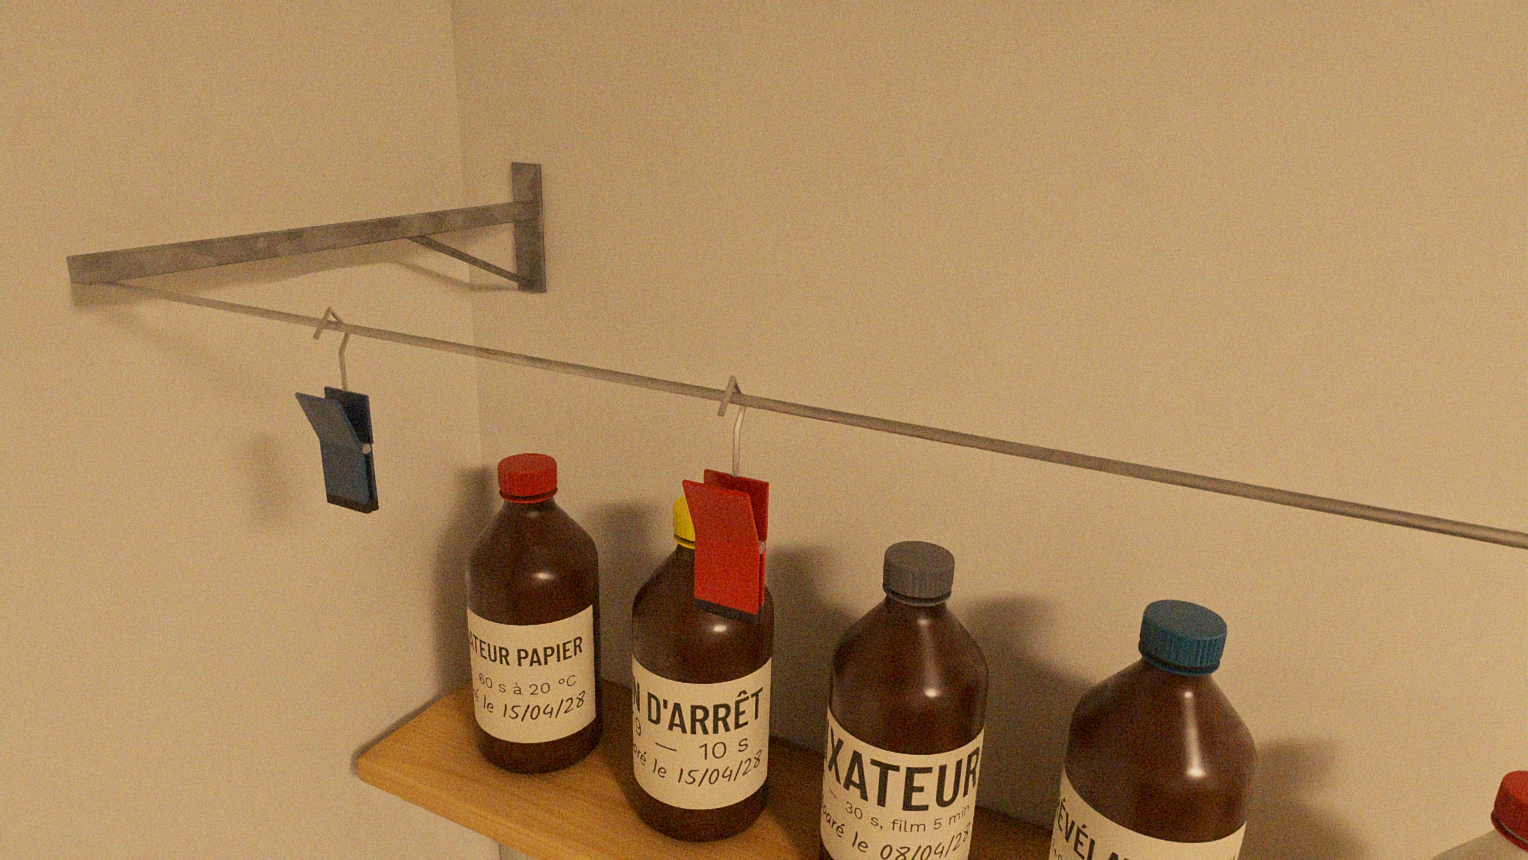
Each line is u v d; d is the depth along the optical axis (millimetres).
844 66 570
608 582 768
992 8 525
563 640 651
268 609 635
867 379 619
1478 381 473
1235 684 567
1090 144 522
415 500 735
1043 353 564
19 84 459
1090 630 598
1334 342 496
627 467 727
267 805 661
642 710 607
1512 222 450
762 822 644
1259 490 247
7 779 509
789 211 611
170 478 560
